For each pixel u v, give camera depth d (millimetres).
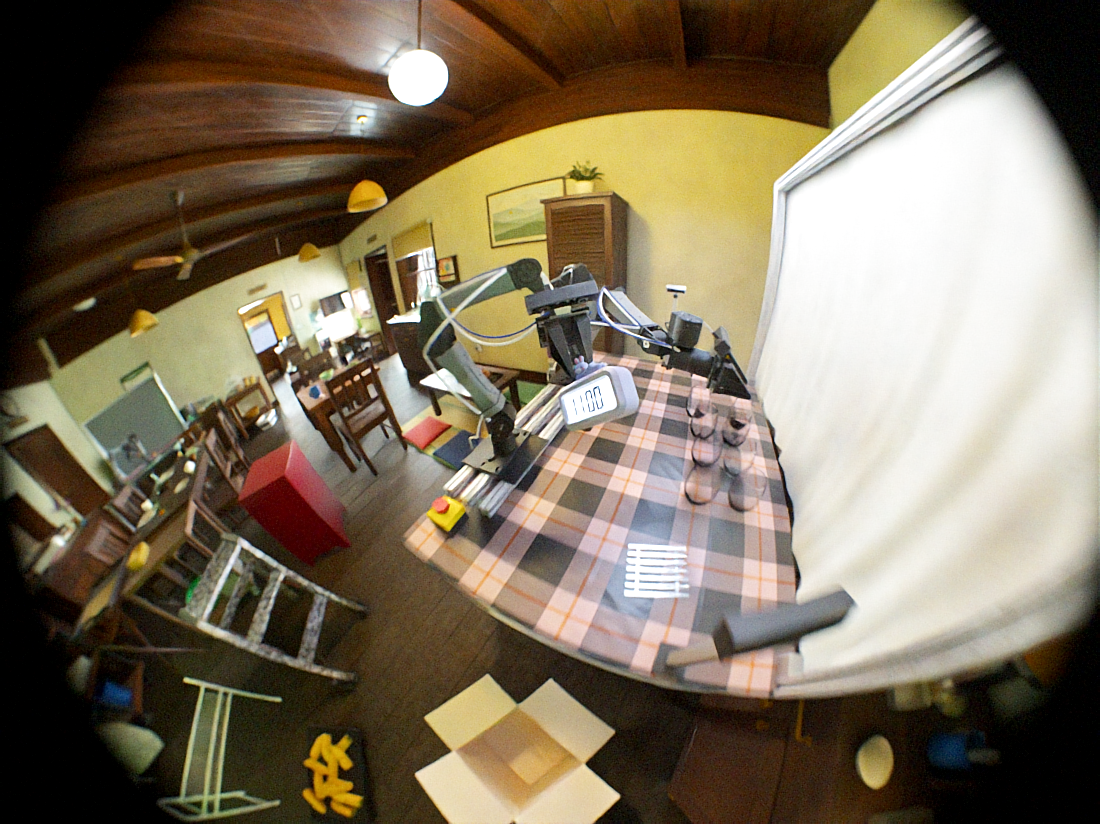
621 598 405
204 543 772
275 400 3086
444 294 441
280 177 1014
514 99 1261
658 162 1296
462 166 1854
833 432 393
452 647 846
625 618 370
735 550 446
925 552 90
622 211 1533
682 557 456
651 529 528
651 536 514
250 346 2417
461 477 649
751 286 1514
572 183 1654
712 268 1596
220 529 677
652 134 1168
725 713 365
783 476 793
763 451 687
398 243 2774
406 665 719
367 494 1641
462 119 1387
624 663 299
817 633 86
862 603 157
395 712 503
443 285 2849
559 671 780
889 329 215
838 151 193
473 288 449
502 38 501
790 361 685
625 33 513
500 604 402
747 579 384
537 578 451
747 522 498
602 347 1949
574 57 783
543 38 582
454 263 2549
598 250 1540
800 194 472
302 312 3266
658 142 1193
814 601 101
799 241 552
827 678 116
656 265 1790
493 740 483
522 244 2166
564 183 1661
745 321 1677
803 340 599
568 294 396
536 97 1210
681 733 463
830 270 396
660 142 1187
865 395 288
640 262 1834
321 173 1411
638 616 370
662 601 388
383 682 612
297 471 995
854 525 248
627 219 1673
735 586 379
